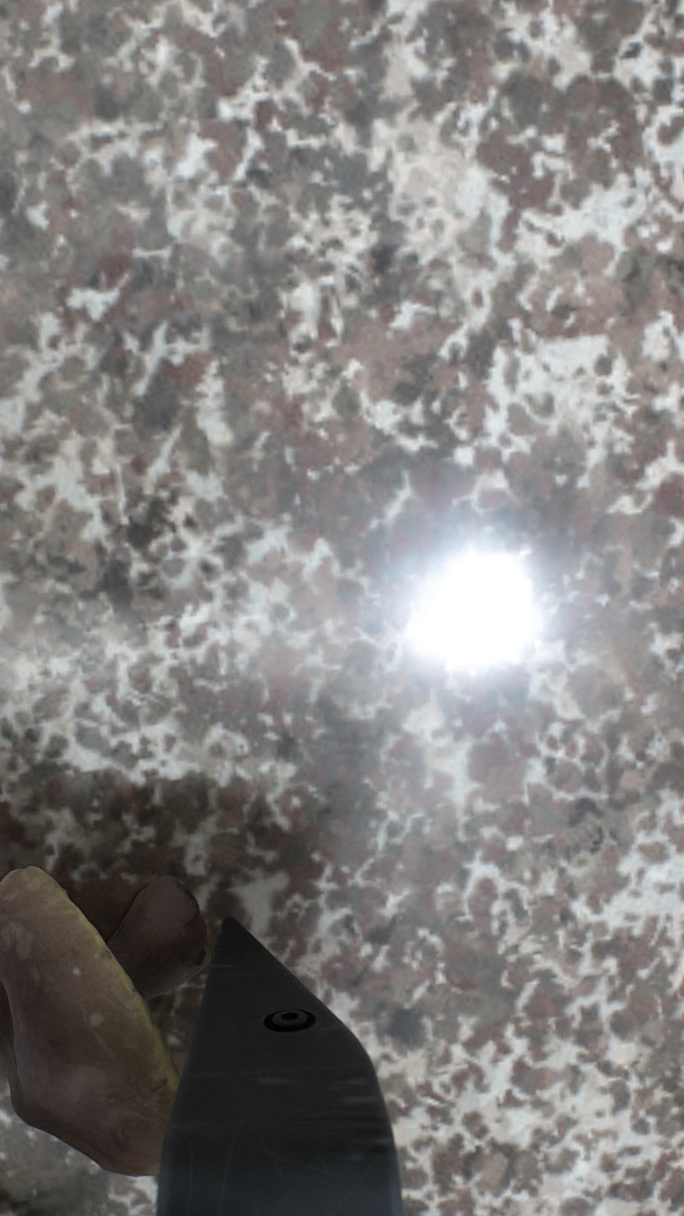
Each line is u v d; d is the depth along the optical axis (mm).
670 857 151
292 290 139
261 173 137
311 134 136
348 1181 59
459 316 140
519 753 148
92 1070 103
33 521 140
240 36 134
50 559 140
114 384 138
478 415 142
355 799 147
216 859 147
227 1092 70
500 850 149
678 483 145
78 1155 151
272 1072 73
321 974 150
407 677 146
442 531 144
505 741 148
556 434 143
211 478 141
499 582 145
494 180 139
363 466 142
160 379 139
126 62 134
